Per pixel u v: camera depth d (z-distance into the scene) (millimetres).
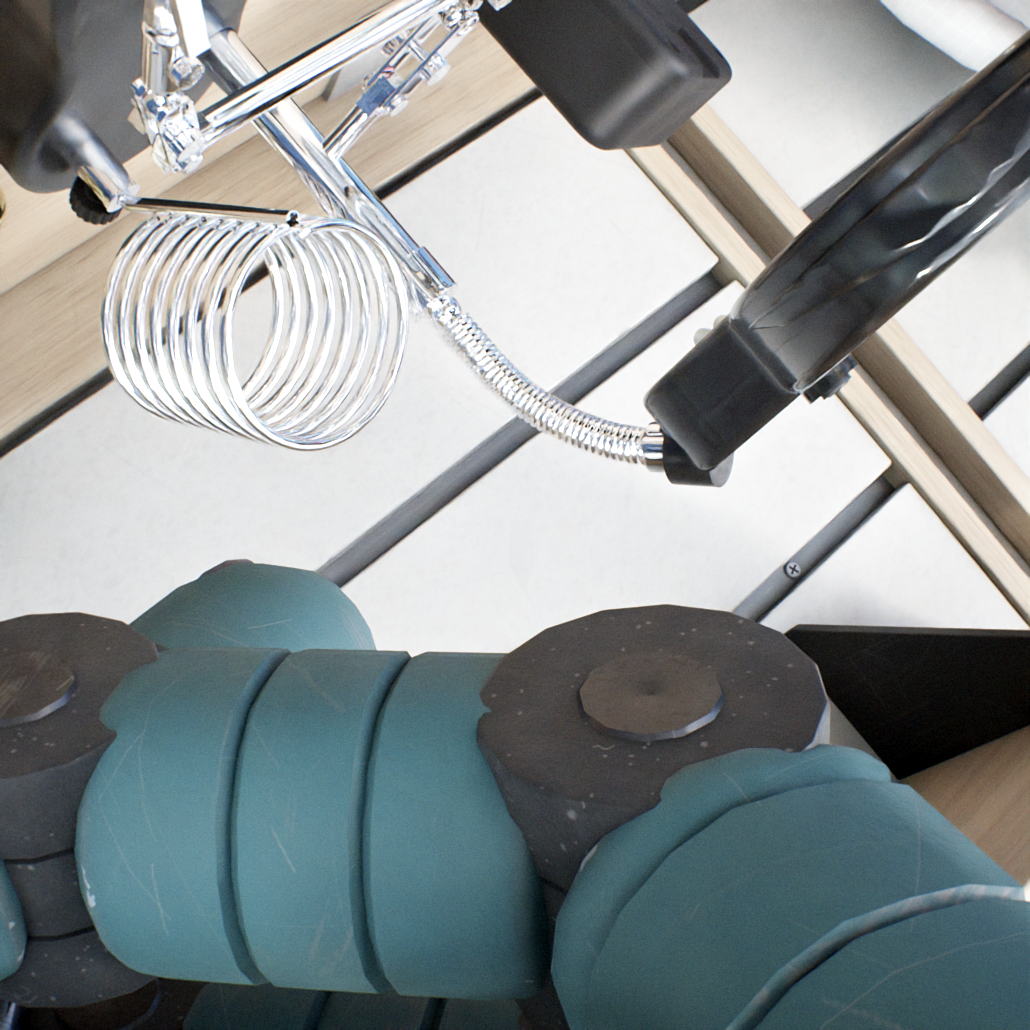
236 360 618
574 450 649
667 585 644
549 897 142
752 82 732
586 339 666
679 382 401
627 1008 127
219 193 636
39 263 595
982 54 691
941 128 316
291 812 143
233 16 439
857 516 693
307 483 612
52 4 371
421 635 607
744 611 663
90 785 147
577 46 526
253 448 609
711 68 563
